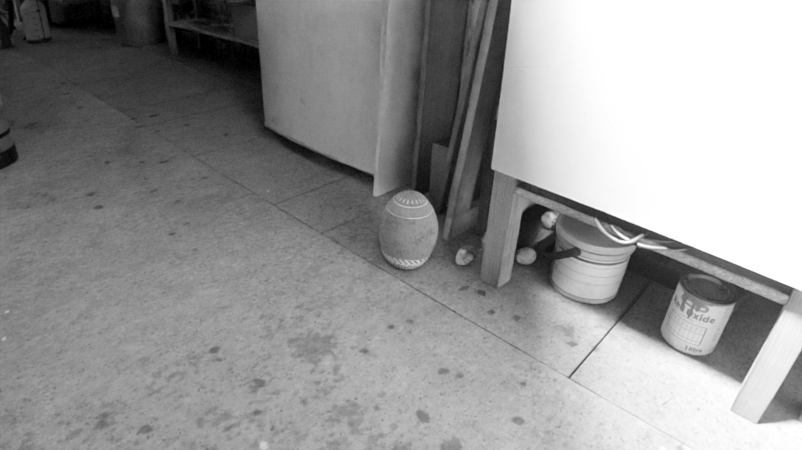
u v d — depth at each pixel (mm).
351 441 767
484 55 1027
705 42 660
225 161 1671
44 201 1387
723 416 817
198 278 1110
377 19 1292
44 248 1180
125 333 945
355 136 1494
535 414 823
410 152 1516
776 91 618
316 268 1164
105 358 885
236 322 992
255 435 767
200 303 1036
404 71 1347
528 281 1151
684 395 861
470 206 1306
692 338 929
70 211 1343
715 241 742
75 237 1230
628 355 950
